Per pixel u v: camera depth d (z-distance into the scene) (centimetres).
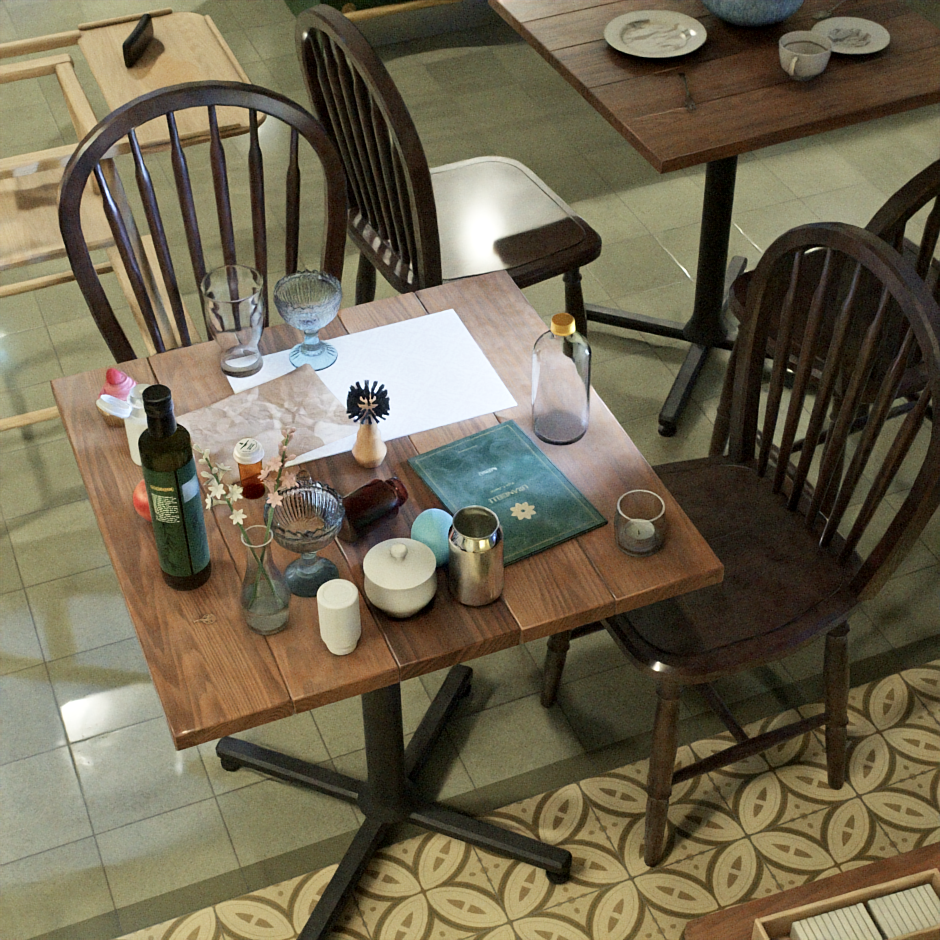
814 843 267.7
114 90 298.5
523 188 331.4
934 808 272.6
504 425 228.7
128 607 204.8
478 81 456.9
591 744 283.4
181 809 274.2
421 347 242.8
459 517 201.6
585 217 405.5
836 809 272.7
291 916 258.7
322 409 232.2
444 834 266.0
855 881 173.7
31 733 286.6
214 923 257.9
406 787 265.9
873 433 238.6
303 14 295.1
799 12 321.6
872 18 319.3
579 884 262.4
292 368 239.5
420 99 449.8
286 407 232.6
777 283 255.8
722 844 267.8
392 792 263.9
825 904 167.1
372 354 241.7
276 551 211.6
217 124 272.2
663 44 311.1
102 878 264.3
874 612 305.7
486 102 448.2
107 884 263.4
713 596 246.5
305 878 263.9
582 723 286.9
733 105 295.0
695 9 323.0
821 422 250.1
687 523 214.6
